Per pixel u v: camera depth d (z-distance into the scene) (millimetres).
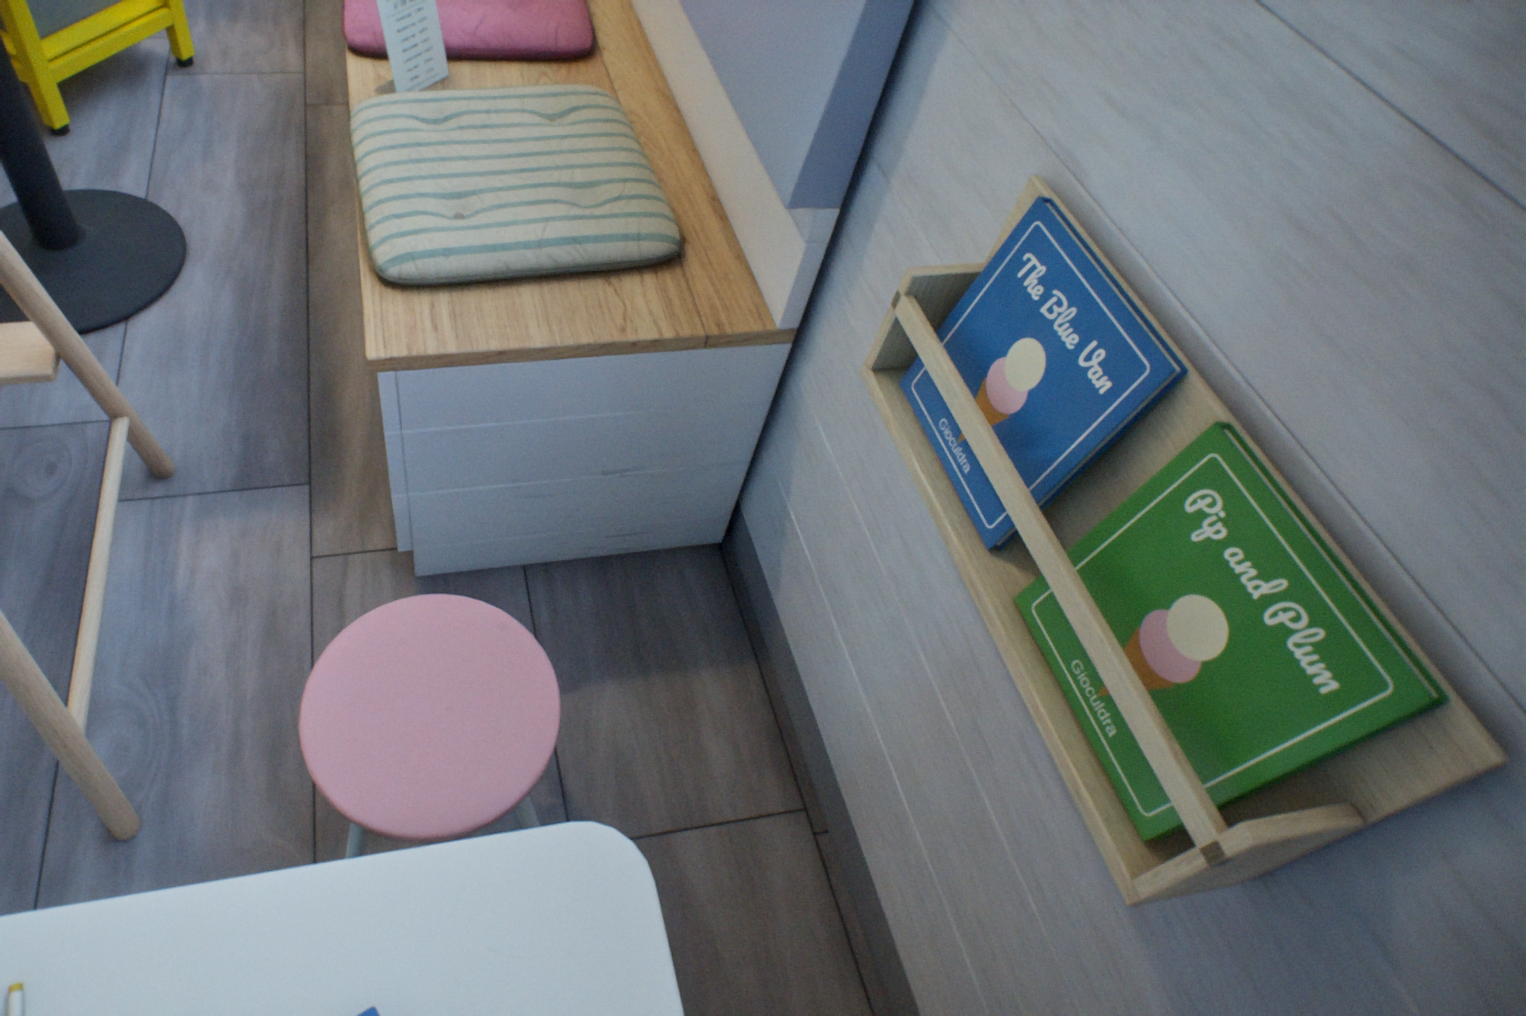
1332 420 498
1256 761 506
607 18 1546
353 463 1491
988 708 828
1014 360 677
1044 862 770
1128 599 583
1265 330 532
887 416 784
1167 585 559
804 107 921
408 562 1386
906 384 789
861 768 1085
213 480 1447
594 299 1111
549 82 1405
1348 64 473
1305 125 498
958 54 785
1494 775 437
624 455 1239
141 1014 584
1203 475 540
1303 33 494
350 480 1470
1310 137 496
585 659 1314
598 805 1189
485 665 980
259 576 1349
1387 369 468
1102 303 608
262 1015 589
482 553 1356
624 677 1302
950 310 767
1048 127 688
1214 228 558
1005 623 661
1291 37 501
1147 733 532
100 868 1091
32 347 1161
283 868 1109
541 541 1361
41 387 1531
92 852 1101
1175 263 588
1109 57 626
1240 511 519
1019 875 805
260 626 1301
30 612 1283
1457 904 458
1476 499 434
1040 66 691
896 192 899
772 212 1090
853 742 1099
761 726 1275
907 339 786
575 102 1298
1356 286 479
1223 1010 604
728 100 1194
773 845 1177
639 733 1253
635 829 1174
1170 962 645
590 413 1160
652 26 1482
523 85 1394
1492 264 419
